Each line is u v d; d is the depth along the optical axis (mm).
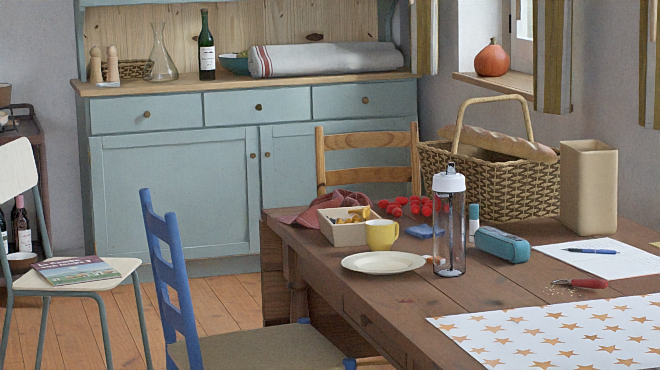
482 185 3631
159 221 3336
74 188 6294
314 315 4006
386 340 3011
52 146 6231
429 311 2835
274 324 3972
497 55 5615
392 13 6352
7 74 6118
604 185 3439
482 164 3599
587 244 3353
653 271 3090
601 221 3457
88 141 5785
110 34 6180
